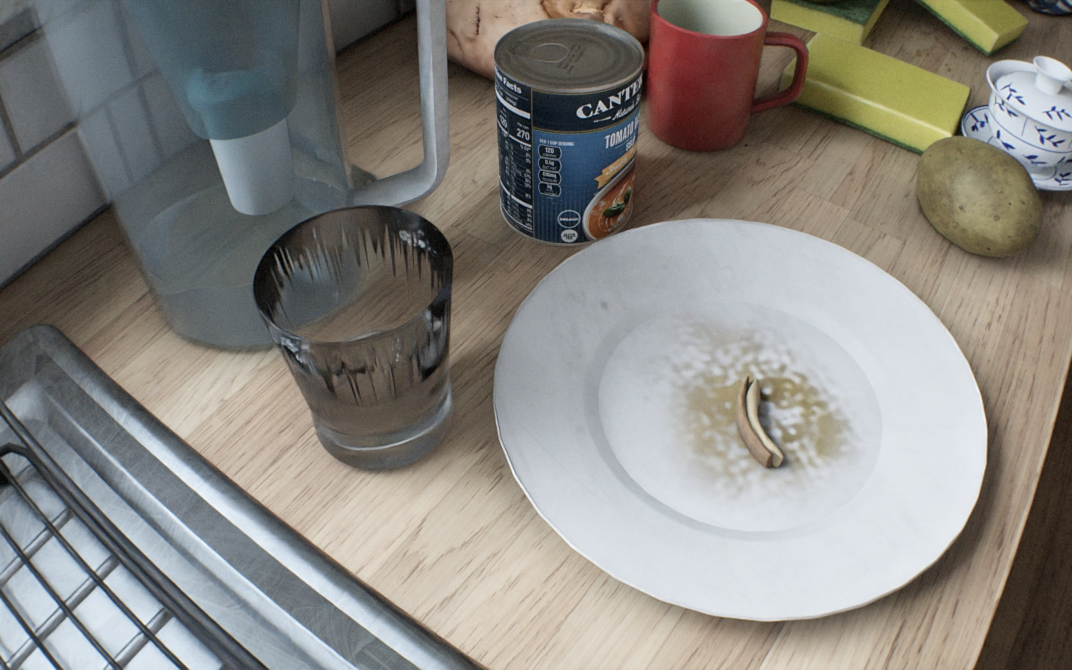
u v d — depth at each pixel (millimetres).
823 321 477
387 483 414
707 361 461
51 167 508
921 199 532
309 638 356
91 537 392
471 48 626
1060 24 805
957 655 346
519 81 455
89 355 471
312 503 406
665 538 379
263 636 361
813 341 470
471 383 458
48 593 347
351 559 386
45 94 478
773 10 746
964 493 382
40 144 494
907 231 545
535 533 396
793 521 392
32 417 443
